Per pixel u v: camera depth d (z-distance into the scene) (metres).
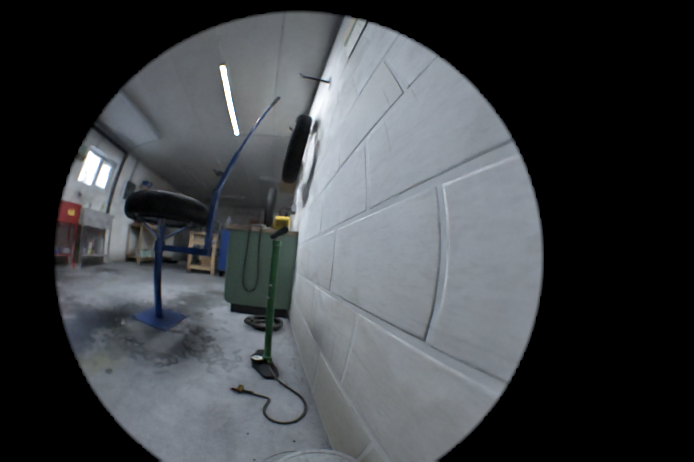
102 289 0.815
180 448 0.131
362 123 0.358
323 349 0.519
